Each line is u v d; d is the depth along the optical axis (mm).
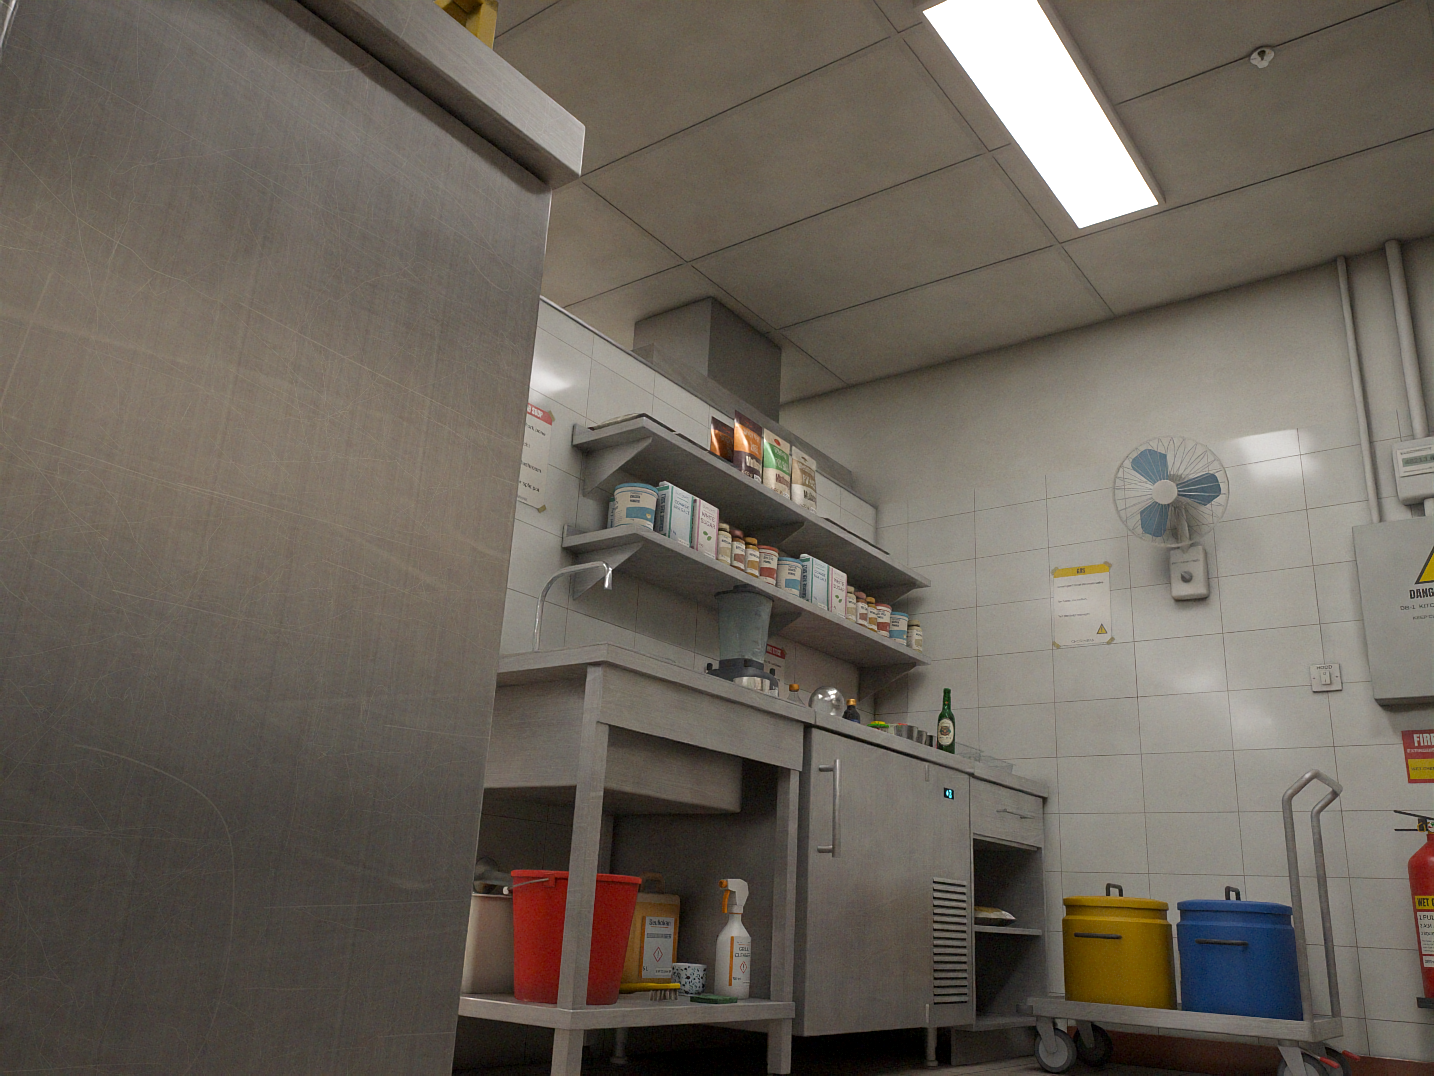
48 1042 465
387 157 679
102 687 502
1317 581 3783
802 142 3585
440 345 691
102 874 491
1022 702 4276
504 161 761
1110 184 3641
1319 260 4045
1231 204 3768
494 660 689
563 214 4024
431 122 712
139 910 501
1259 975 3128
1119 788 3976
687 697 2537
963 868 3507
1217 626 3933
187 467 549
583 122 3550
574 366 3459
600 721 2299
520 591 3140
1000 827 3776
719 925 2916
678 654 3662
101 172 536
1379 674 3496
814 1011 2736
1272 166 3575
